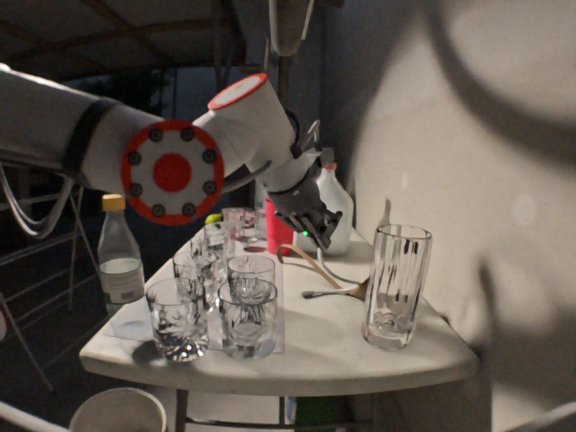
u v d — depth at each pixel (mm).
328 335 418
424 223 591
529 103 281
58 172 175
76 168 173
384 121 844
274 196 391
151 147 187
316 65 2287
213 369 329
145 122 200
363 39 1029
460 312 430
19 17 1184
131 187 188
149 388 1044
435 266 533
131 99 9537
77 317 1469
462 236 447
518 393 261
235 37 1900
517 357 281
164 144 189
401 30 667
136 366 317
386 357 361
